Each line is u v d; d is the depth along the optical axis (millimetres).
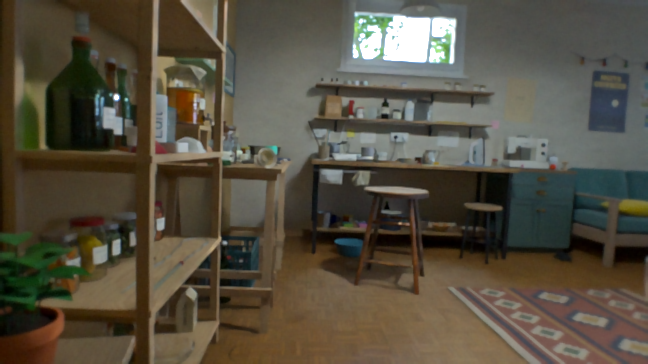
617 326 2061
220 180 1686
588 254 3680
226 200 3708
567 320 2123
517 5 3892
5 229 904
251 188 3925
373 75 3889
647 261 2704
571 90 3978
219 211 1692
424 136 3954
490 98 3951
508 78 3941
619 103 4007
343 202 3971
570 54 3950
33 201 1028
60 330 646
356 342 1804
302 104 3883
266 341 1775
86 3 1093
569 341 1873
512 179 3331
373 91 3900
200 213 2774
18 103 894
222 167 1746
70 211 1201
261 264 2946
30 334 591
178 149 1189
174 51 1618
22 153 893
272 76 3851
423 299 2376
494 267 3127
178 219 1999
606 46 3958
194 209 2614
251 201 3934
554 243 3614
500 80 3942
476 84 3789
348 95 3894
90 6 1117
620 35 3955
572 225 3728
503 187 3641
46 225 1086
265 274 1882
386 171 3965
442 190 4002
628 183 3883
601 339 1903
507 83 3945
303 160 3924
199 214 2747
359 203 3978
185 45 1536
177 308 1595
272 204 1923
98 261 1110
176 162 1794
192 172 1919
